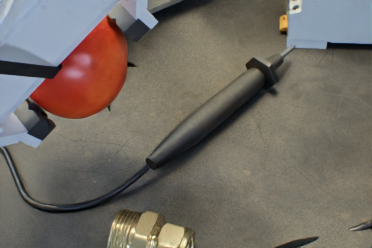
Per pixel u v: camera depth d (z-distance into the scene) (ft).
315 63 1.823
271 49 1.854
